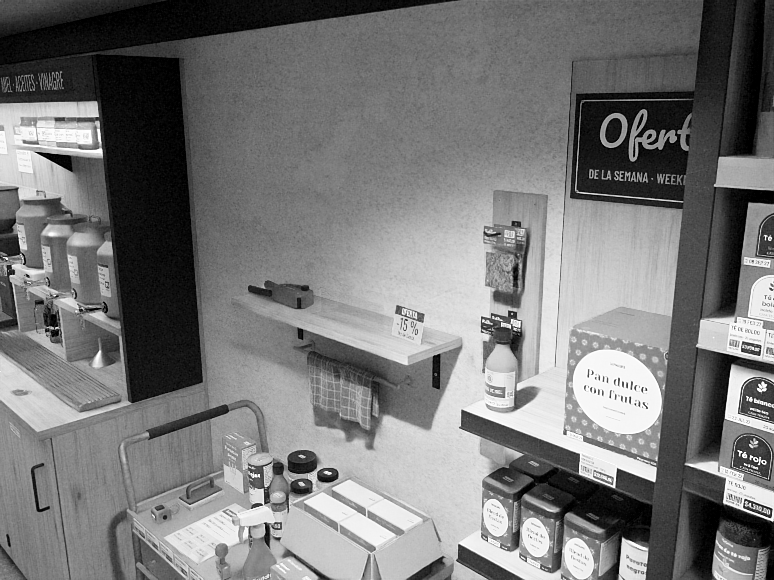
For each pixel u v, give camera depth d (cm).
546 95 142.9
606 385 112.1
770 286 87.2
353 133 185.7
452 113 160.9
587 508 125.4
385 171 179.7
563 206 144.7
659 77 124.4
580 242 141.5
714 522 112.6
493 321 153.5
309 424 224.5
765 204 85.8
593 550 119.6
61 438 232.1
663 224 128.6
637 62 126.7
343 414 197.3
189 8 228.7
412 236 177.0
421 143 169.3
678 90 122.4
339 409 201.8
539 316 152.6
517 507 132.3
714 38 85.5
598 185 135.7
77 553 243.2
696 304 92.9
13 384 265.4
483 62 152.4
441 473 185.0
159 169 239.4
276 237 219.0
